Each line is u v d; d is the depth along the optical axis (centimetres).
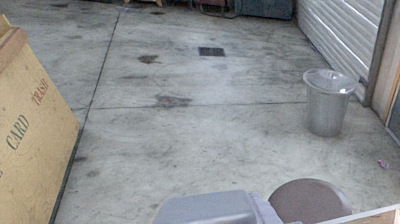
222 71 297.7
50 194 144.8
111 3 362.5
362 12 278.3
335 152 239.1
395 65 255.5
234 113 247.6
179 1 425.1
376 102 298.4
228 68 305.5
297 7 445.9
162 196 169.3
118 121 207.7
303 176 209.2
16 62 140.0
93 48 273.8
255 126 240.6
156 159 189.4
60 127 166.5
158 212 9.0
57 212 147.8
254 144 223.2
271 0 437.9
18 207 121.8
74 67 244.3
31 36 264.8
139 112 220.3
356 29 294.5
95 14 329.3
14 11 292.1
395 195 216.6
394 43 250.7
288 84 309.5
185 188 177.4
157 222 8.2
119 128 202.7
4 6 295.1
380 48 264.5
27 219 125.6
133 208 159.3
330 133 249.2
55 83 223.1
